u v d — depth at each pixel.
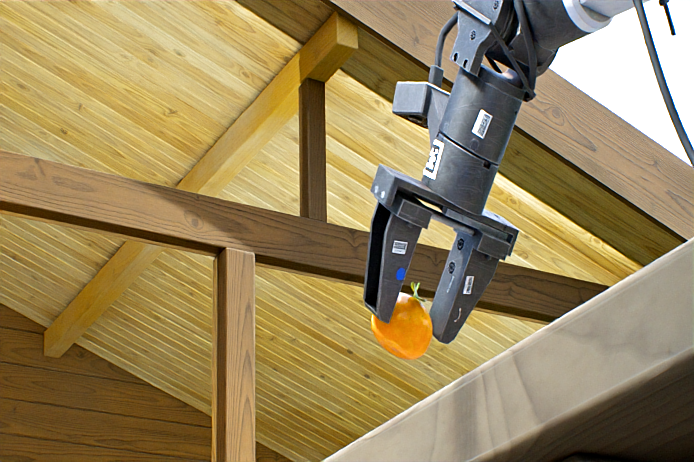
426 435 0.736
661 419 0.632
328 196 5.050
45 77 4.926
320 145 4.355
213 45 4.567
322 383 6.131
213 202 4.128
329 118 4.707
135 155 5.155
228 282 4.079
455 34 4.412
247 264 4.121
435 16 4.391
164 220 4.040
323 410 6.321
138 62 4.731
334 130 4.750
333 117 4.698
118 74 4.814
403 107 1.340
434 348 5.673
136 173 5.243
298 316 5.746
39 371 6.310
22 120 5.163
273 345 5.981
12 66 4.925
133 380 6.510
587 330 0.633
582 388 0.632
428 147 4.694
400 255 1.274
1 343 6.259
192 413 6.610
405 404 6.090
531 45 1.231
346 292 5.514
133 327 6.168
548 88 4.541
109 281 5.707
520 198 4.782
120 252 5.635
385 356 5.819
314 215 4.286
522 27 1.226
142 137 5.058
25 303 6.248
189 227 4.072
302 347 5.934
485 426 0.692
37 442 6.231
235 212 4.155
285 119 4.609
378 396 6.095
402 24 4.323
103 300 5.827
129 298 5.983
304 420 6.448
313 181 4.313
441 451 0.723
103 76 4.838
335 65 4.338
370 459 0.782
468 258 1.316
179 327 6.065
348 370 5.986
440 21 4.396
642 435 0.651
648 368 0.596
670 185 4.693
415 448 0.744
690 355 0.576
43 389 6.300
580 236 4.861
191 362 6.284
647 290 0.602
